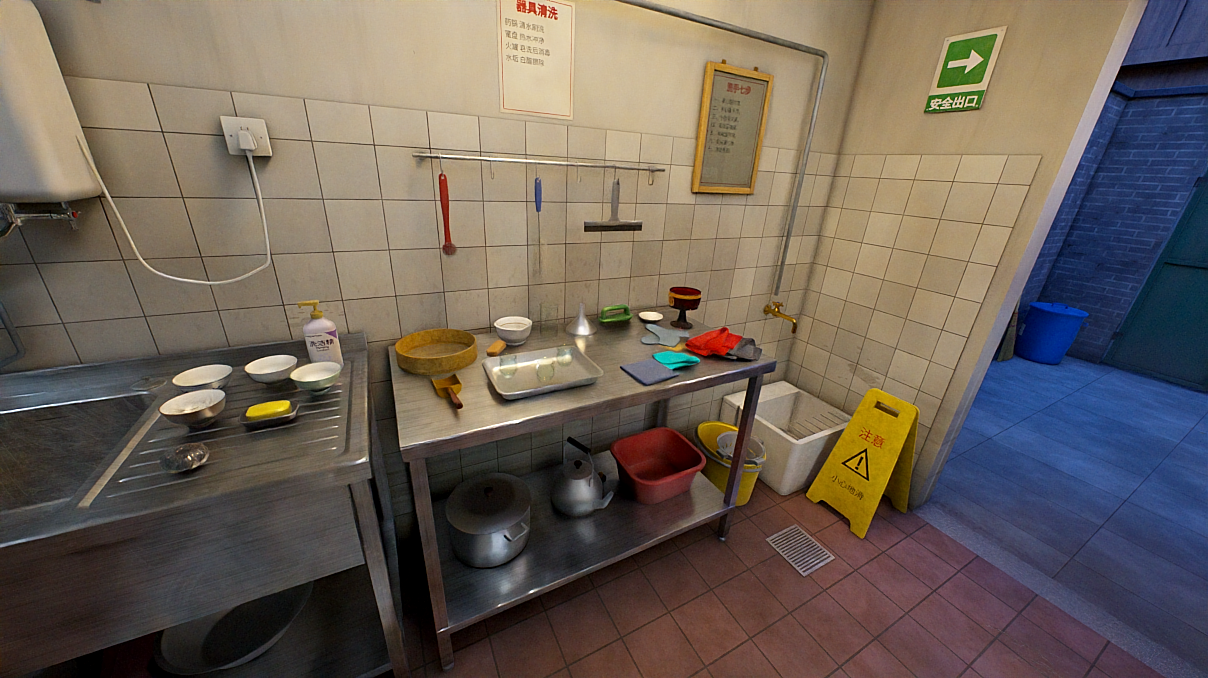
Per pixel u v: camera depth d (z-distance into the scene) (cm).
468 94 124.7
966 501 209.2
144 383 107.4
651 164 161.1
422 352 135.6
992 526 194.3
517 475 185.0
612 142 150.6
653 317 178.6
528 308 158.5
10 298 95.3
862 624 147.9
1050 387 338.9
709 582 160.4
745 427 156.2
